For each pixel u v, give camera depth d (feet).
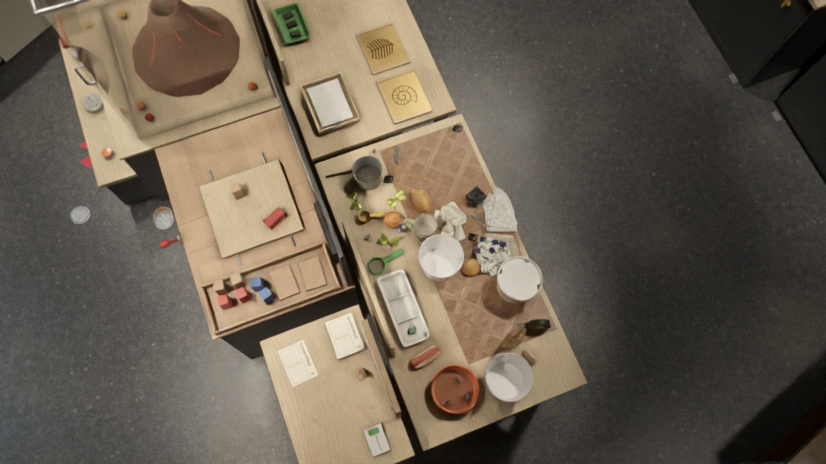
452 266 9.260
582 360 11.325
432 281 9.234
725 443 10.948
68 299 11.462
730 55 13.062
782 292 11.781
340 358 8.333
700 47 13.351
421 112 10.211
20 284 11.526
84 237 11.818
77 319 11.357
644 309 11.629
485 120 12.728
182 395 10.999
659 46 13.337
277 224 9.447
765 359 11.400
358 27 10.703
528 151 12.541
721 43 13.187
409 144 9.882
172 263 11.704
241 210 9.501
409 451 8.036
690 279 11.820
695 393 11.193
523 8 13.552
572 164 12.476
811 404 11.178
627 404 11.111
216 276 9.290
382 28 10.688
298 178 9.783
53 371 11.075
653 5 13.645
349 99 10.269
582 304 11.633
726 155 12.606
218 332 8.921
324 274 9.333
